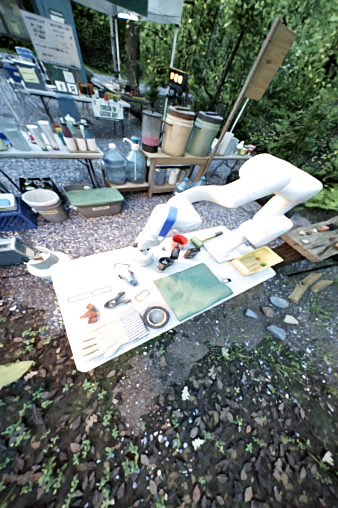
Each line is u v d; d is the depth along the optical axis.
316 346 1.390
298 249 1.310
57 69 2.324
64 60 3.380
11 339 1.020
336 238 1.394
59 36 3.114
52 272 0.667
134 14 2.665
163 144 1.737
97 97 2.735
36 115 3.507
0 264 1.229
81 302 0.613
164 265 0.612
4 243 1.047
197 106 5.412
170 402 0.981
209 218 2.310
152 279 0.739
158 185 2.241
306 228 1.469
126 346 0.553
